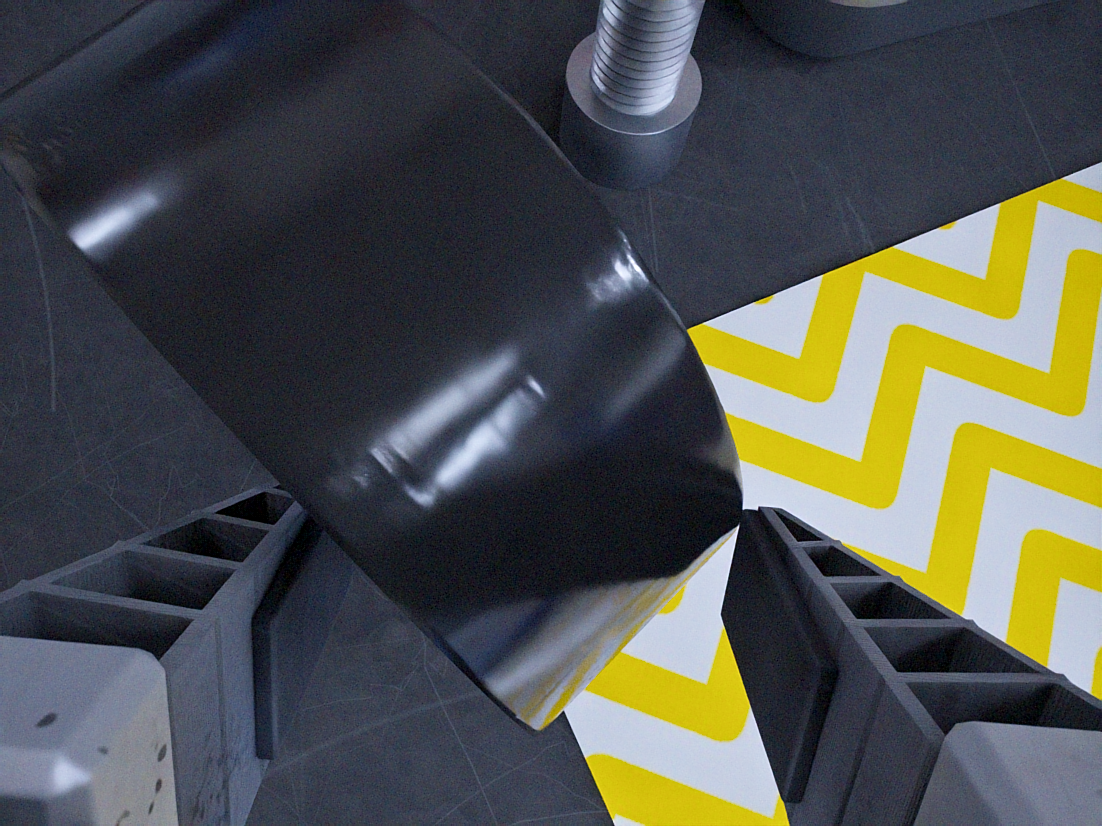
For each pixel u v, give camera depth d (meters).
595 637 0.088
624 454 0.077
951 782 0.052
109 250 0.065
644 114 0.175
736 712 0.154
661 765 0.150
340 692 0.151
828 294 0.186
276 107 0.069
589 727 0.152
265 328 0.064
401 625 0.156
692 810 0.148
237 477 0.163
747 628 0.096
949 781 0.052
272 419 0.064
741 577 0.100
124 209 0.066
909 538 0.168
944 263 0.191
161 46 0.074
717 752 0.152
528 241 0.070
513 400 0.070
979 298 0.188
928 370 0.181
